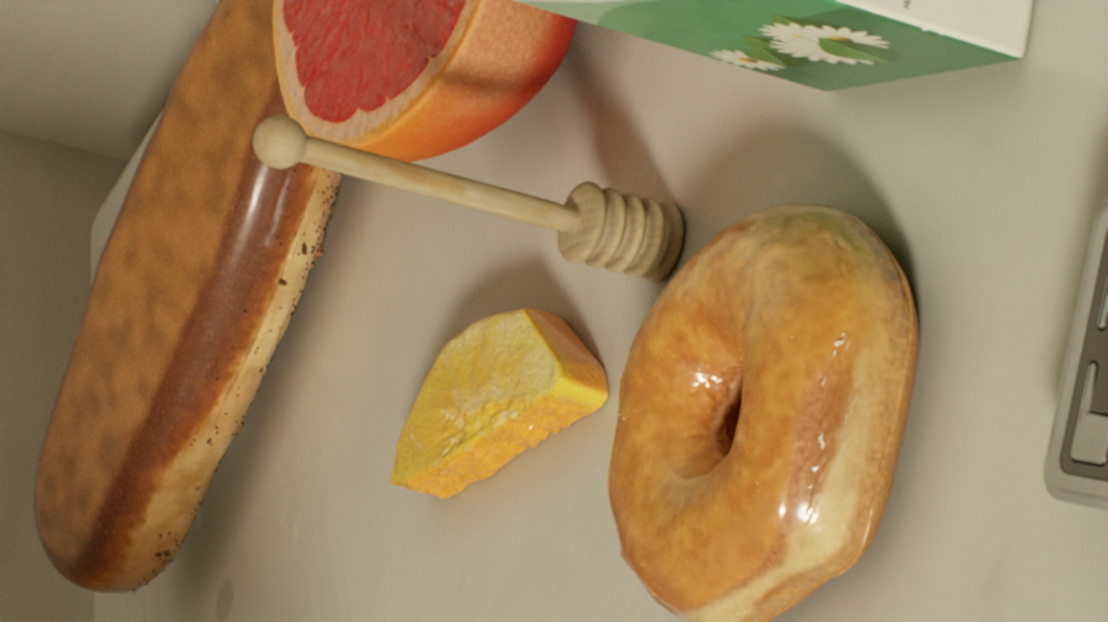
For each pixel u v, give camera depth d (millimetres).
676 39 572
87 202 1198
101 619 973
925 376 547
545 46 690
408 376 776
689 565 560
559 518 676
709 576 557
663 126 670
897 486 548
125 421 853
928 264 555
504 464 708
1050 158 525
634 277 652
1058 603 495
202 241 828
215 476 900
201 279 828
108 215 1069
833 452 536
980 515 521
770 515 539
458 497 730
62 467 877
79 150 1214
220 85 825
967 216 546
